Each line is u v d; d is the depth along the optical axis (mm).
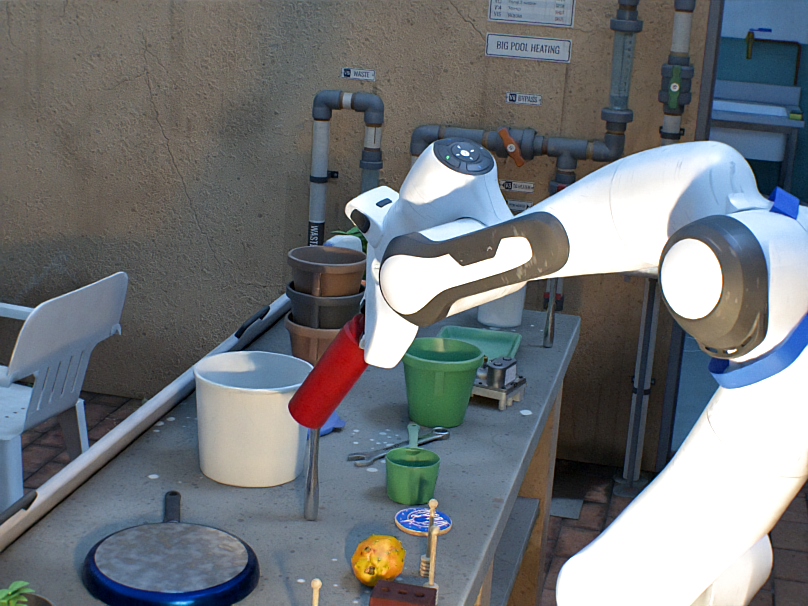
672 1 4129
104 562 1818
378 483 2207
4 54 4651
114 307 3521
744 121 6302
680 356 4534
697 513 1257
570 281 4405
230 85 4500
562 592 1305
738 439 1215
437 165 1518
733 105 6767
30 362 3223
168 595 1751
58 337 3295
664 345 4386
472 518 2100
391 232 1600
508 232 1374
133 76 4567
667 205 1267
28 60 4636
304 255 2634
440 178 1519
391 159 4439
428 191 1535
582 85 4248
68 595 1784
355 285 2566
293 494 2144
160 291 4731
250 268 4637
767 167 6932
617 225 1314
